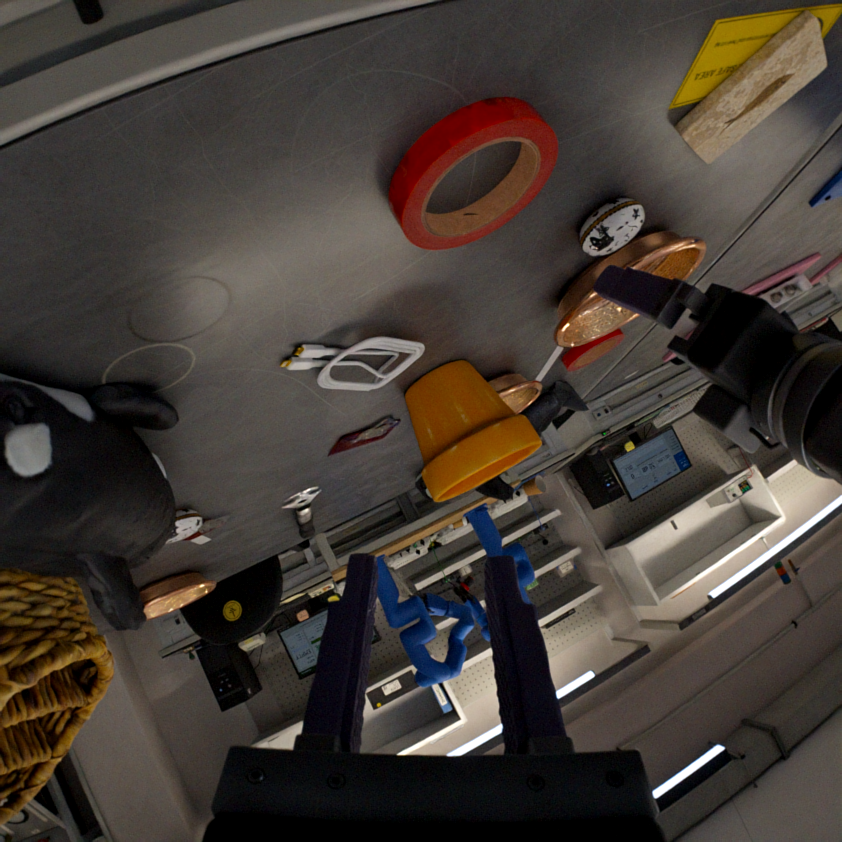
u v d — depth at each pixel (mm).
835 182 683
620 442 3933
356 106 245
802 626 3526
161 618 2623
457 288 474
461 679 3387
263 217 284
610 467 3821
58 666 515
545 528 3485
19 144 178
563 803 124
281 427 572
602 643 3563
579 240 475
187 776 3136
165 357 355
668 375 3228
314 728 156
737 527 3823
